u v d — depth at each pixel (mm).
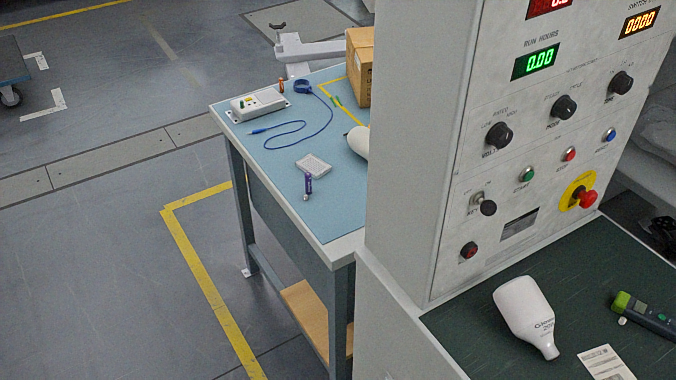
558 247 1155
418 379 1126
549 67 785
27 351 1990
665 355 972
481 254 1027
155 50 3575
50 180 2659
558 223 1135
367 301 1213
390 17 786
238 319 2088
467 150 798
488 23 662
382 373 1297
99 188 2619
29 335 2039
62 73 3371
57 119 3024
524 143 872
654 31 883
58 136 2913
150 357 1973
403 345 1129
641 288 1078
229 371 1933
